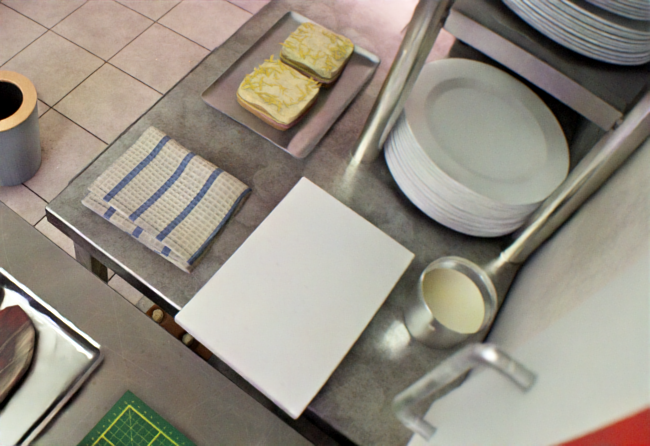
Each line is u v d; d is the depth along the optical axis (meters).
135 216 0.849
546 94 0.944
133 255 0.842
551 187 0.723
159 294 0.812
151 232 0.835
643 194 0.472
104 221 0.873
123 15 2.390
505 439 0.226
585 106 0.563
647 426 0.129
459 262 0.723
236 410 0.721
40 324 0.798
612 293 0.205
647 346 0.154
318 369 0.721
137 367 0.760
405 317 0.752
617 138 0.544
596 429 0.157
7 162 1.870
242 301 0.777
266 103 0.916
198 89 0.991
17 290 0.819
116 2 2.436
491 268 0.783
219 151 0.922
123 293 1.771
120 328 0.788
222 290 0.787
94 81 2.210
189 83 0.999
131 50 2.281
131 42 2.304
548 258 0.684
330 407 0.710
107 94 2.172
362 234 0.812
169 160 0.897
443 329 0.677
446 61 0.853
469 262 0.714
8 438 0.723
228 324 0.763
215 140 0.934
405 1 1.085
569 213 0.659
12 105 1.972
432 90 0.832
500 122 0.802
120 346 0.776
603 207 0.574
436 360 0.725
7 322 0.784
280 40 1.038
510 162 0.765
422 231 0.824
